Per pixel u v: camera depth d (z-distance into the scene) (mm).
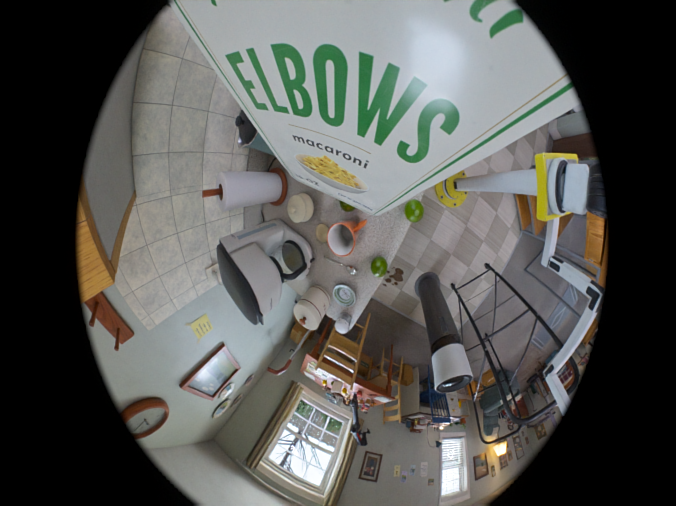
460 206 905
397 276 1329
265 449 488
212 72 111
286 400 1035
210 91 139
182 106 95
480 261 917
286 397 1116
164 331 158
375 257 409
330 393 1272
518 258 663
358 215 393
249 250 306
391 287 1392
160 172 111
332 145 60
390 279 1369
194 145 177
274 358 1519
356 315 507
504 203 666
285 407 970
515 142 424
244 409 763
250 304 243
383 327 1591
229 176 252
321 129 51
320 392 1369
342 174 87
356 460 634
